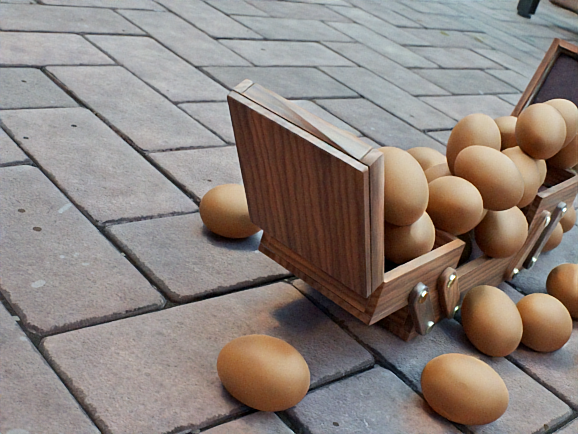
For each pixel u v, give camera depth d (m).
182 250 0.614
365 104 1.068
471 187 0.581
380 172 0.418
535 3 2.136
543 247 0.774
